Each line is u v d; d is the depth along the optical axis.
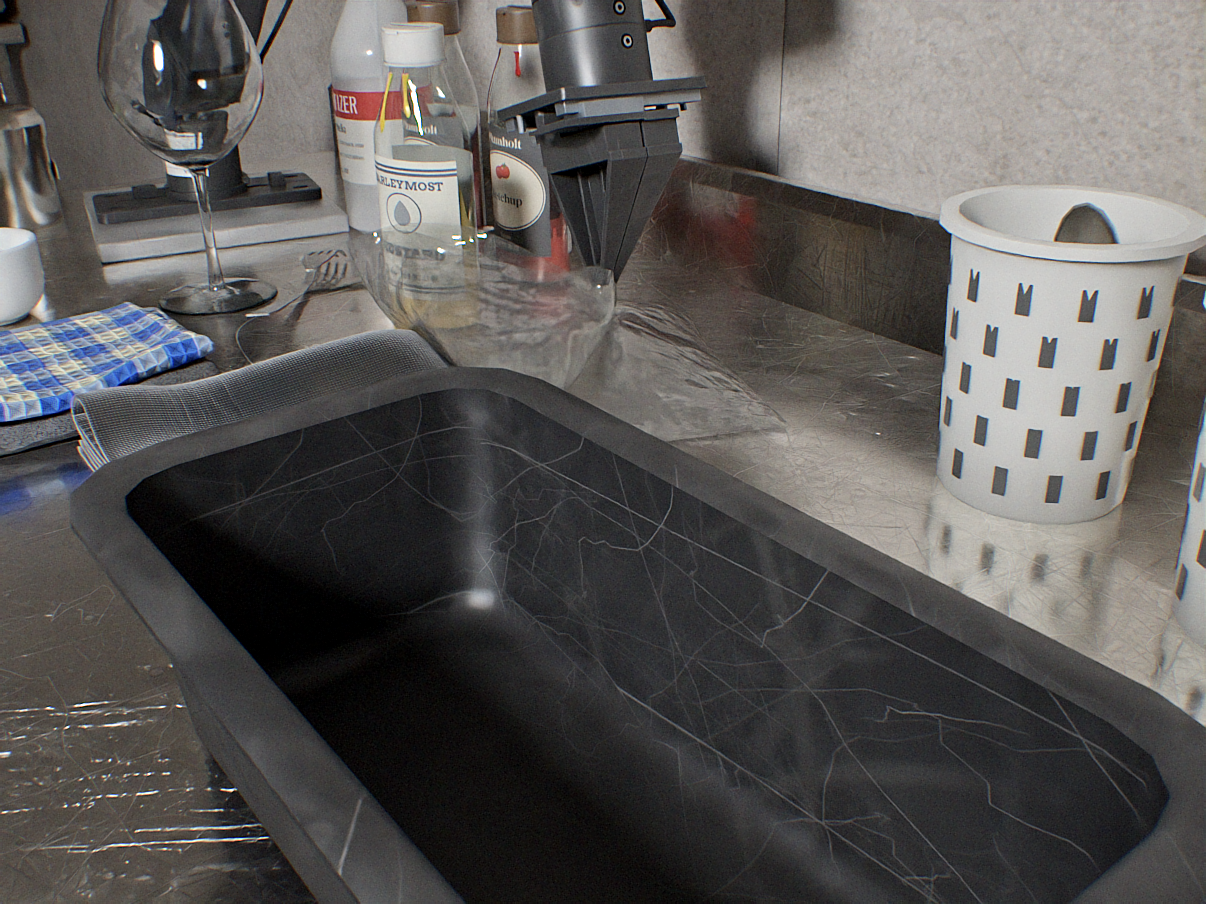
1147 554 0.519
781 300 0.833
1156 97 0.628
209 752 0.411
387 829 0.238
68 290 0.886
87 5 2.055
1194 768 0.249
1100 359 0.502
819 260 0.794
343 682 0.442
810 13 0.796
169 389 0.623
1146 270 0.485
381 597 0.460
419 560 0.466
